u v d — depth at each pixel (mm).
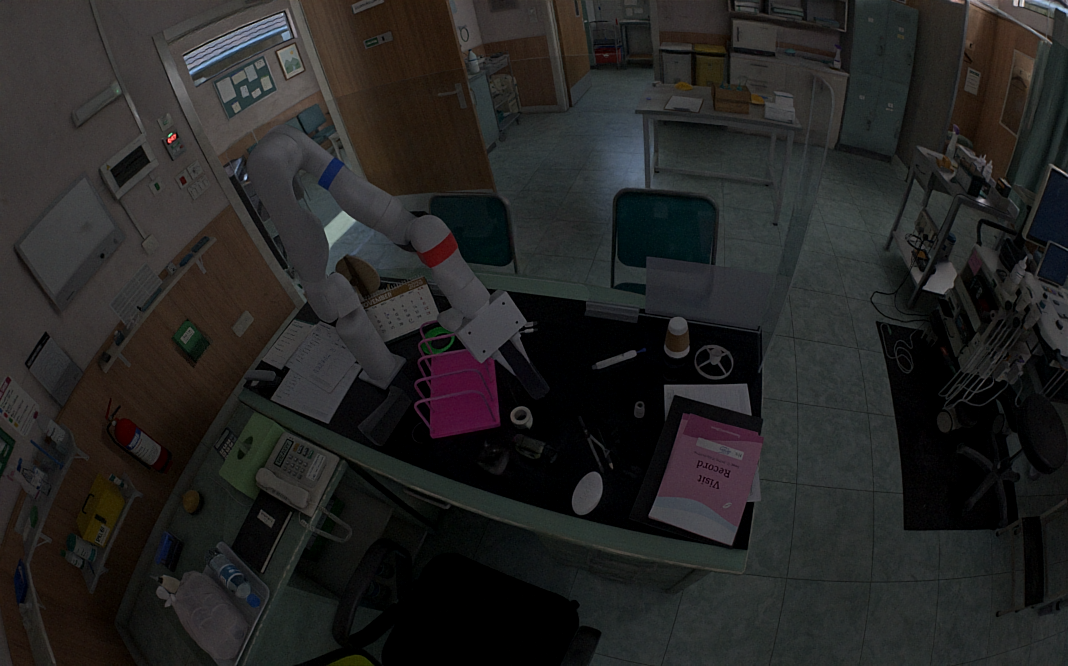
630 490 793
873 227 2305
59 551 784
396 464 927
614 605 1213
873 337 1716
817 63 2694
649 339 1050
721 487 735
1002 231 1122
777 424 1554
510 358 879
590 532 755
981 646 531
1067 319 570
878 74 2343
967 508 915
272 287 2334
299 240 669
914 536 1024
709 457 785
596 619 1188
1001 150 1878
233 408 2111
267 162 505
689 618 1122
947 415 1206
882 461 1292
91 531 937
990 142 2039
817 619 973
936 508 1049
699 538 686
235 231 1980
